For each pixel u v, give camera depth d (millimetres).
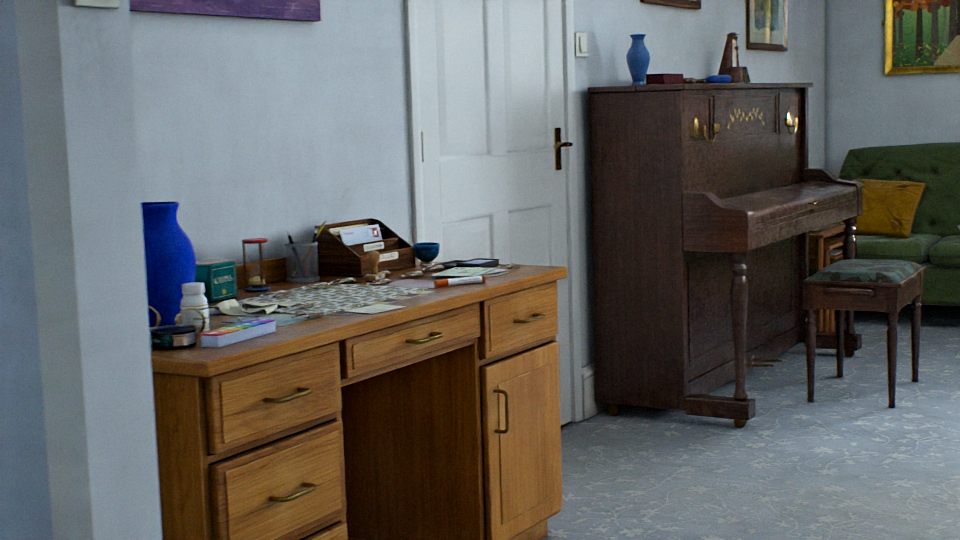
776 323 5845
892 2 7322
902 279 5035
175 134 3118
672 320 4848
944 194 7082
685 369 4857
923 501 3875
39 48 1912
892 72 7356
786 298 5953
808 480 4120
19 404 1993
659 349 4888
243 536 2484
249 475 2493
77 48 1946
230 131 3281
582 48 4879
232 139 3288
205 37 3193
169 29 3089
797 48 7102
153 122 3055
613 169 4894
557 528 3733
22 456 2004
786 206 5049
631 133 4842
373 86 3792
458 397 3267
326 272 3518
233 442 2455
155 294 2710
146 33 3027
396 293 3124
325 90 3602
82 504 1996
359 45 3728
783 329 5932
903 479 4100
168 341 2488
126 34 2028
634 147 4842
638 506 3911
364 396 3410
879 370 5709
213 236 3241
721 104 5148
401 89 3913
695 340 5027
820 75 7474
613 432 4788
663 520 3774
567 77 4804
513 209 4522
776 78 6823
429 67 4042
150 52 3040
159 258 2699
